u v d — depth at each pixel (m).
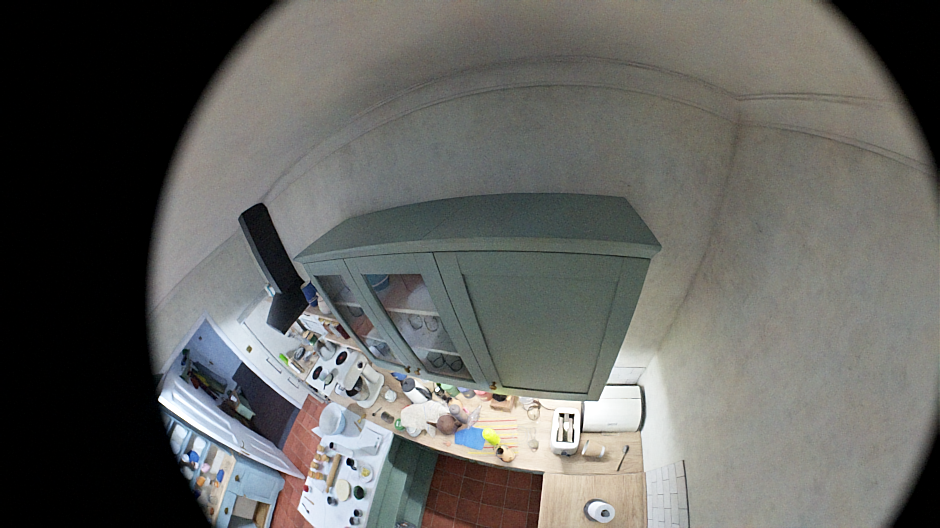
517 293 0.526
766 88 0.168
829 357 0.186
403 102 0.407
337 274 0.531
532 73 0.386
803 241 0.265
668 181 0.577
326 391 1.213
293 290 0.946
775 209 0.341
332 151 0.477
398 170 0.593
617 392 1.246
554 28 0.189
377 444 0.997
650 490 0.827
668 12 0.094
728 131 0.412
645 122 0.466
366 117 0.406
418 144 0.536
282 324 0.794
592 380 0.772
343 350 1.591
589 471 1.028
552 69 0.372
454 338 0.672
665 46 0.193
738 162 0.446
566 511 0.846
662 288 0.864
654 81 0.360
